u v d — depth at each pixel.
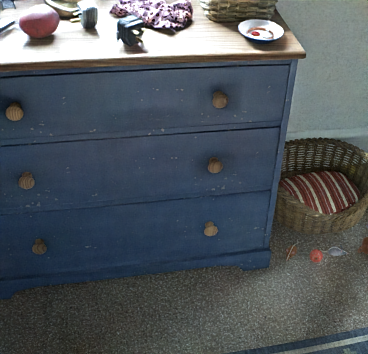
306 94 2.026
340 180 2.063
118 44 1.263
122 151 1.374
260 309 1.638
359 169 2.094
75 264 1.544
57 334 1.467
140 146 1.381
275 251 1.835
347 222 1.922
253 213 1.630
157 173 1.444
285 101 1.433
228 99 1.378
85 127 1.303
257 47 1.333
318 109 2.082
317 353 1.532
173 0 1.497
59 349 1.430
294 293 1.703
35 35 1.216
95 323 1.516
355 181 2.112
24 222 1.408
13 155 1.286
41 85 1.209
